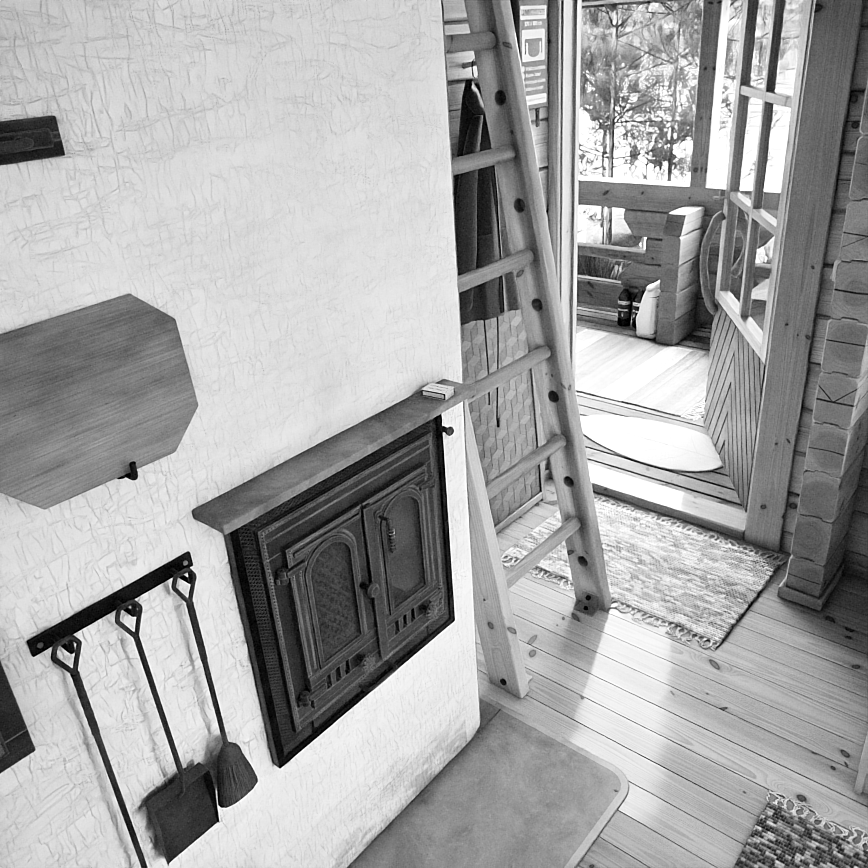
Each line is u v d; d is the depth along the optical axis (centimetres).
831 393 238.0
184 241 119.3
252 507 131.8
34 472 107.6
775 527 293.7
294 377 142.5
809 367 265.2
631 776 213.1
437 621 194.9
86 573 120.3
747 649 253.0
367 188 144.7
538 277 238.3
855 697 232.7
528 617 273.0
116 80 105.8
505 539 315.6
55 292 106.3
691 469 353.6
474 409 292.8
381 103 142.3
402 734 199.0
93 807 132.1
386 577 169.1
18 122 97.2
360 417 158.3
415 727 202.9
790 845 192.0
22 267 102.3
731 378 331.3
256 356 134.8
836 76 227.0
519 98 220.6
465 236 252.9
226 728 151.4
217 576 140.2
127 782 136.1
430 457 173.6
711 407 367.2
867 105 204.4
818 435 245.2
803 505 257.5
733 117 321.9
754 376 299.0
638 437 383.7
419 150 152.7
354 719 181.7
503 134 227.3
